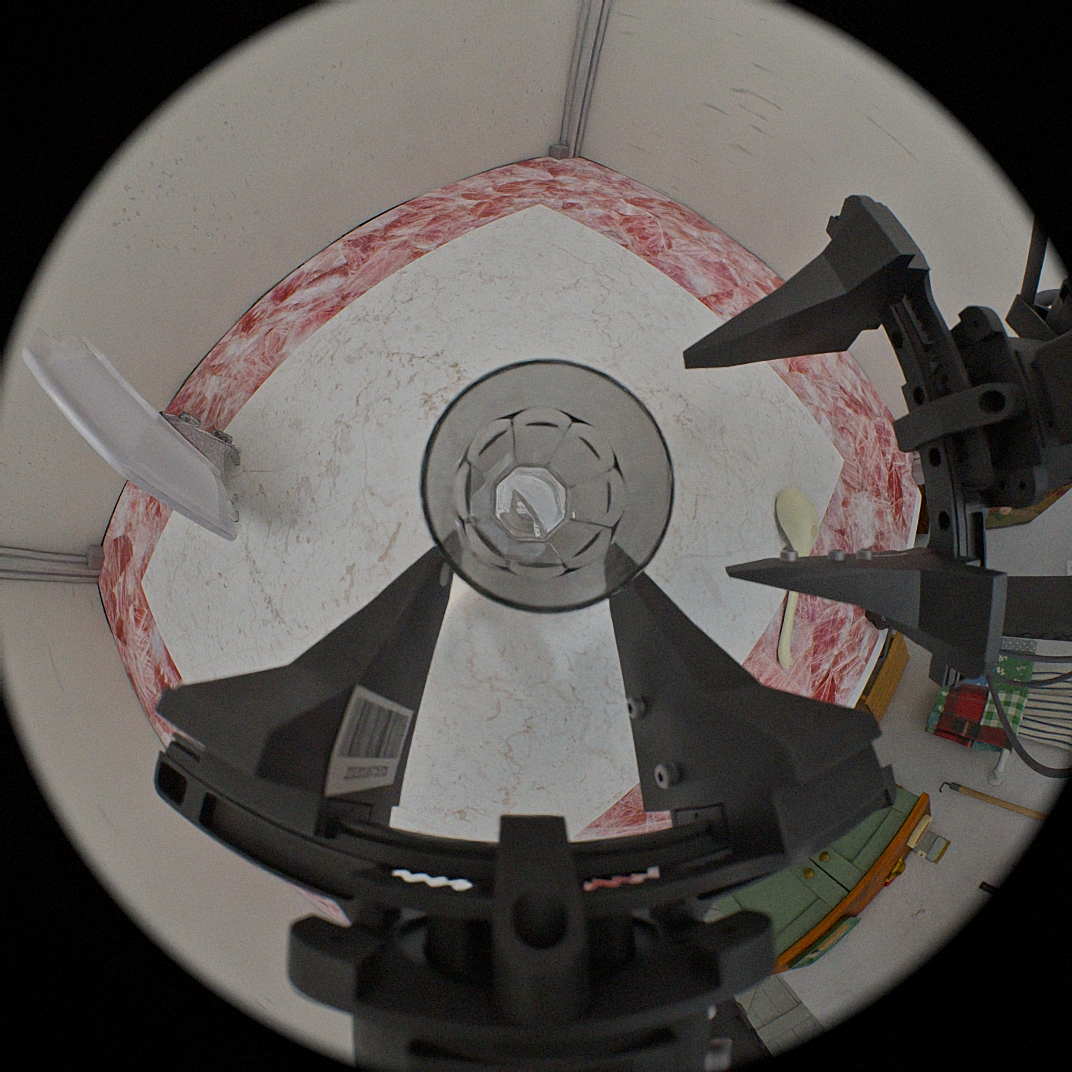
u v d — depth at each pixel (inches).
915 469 11.93
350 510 8.45
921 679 23.49
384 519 8.54
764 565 2.90
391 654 2.21
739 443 10.17
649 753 2.56
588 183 12.30
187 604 7.03
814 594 2.43
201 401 8.14
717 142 7.54
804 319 2.35
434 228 10.48
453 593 8.48
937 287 4.87
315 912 4.76
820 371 11.72
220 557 7.57
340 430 8.73
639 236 11.61
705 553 9.42
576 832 7.66
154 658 6.21
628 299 10.63
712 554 9.45
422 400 9.14
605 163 12.88
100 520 5.66
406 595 2.58
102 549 5.93
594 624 8.77
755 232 11.46
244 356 8.65
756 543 9.70
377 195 9.26
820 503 10.36
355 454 8.68
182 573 7.15
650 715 2.62
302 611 7.83
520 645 8.48
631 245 11.38
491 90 6.02
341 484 8.51
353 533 8.37
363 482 8.60
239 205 4.31
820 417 11.14
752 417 10.45
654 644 2.65
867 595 2.06
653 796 2.33
